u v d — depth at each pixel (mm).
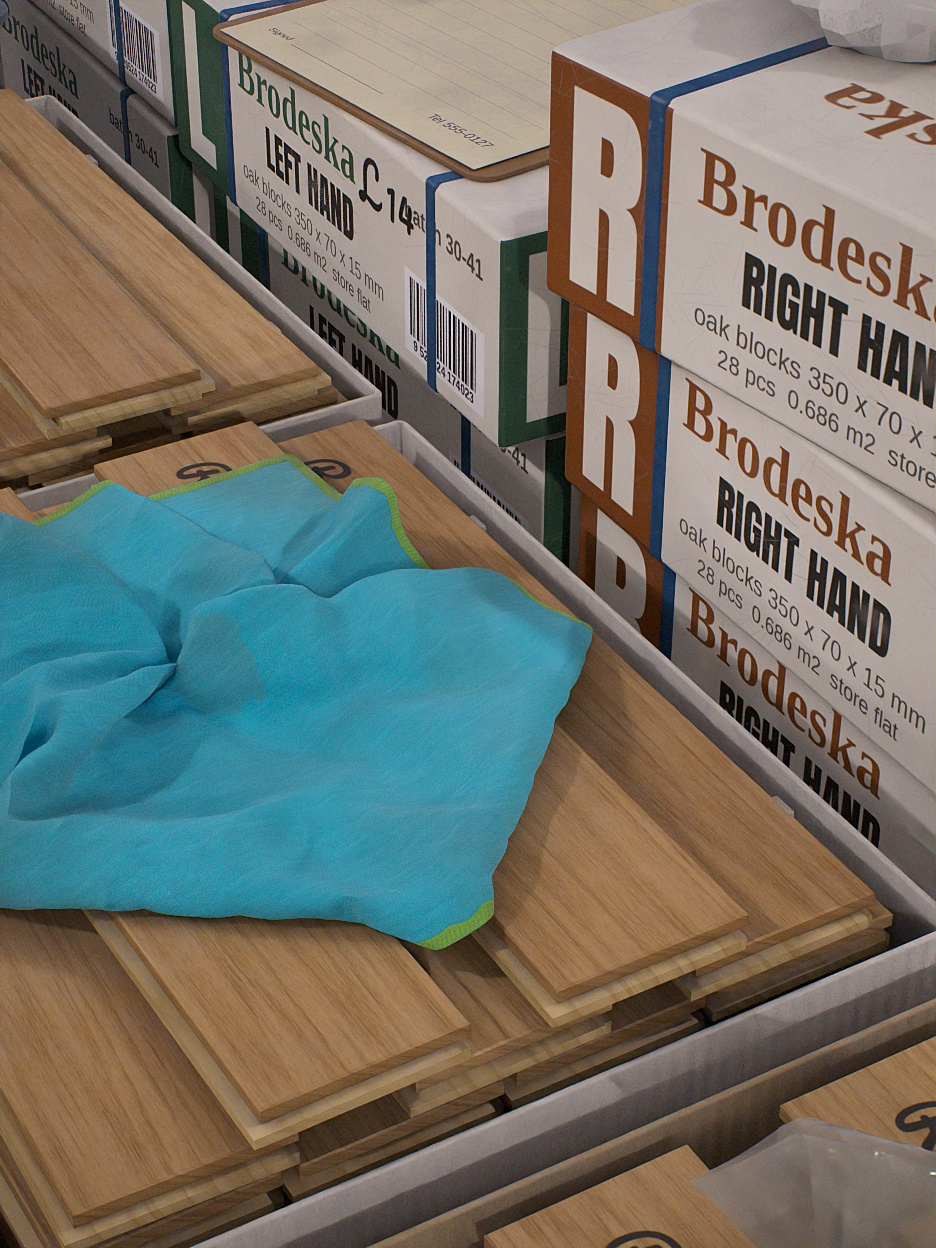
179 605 939
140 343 1096
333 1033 751
